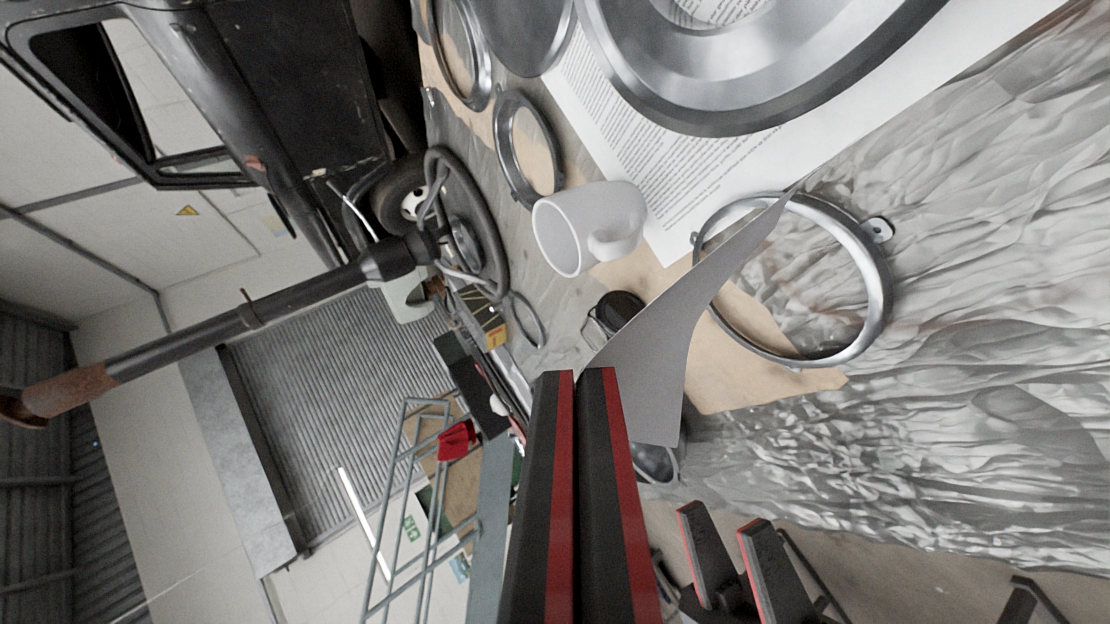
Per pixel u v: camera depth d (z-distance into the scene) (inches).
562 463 2.45
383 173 106.32
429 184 40.06
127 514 219.02
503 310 41.59
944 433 10.03
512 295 34.71
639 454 23.57
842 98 8.62
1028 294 7.58
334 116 85.57
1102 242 6.56
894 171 8.46
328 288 32.00
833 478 13.81
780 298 12.30
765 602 7.95
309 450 246.23
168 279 265.34
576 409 3.33
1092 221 6.55
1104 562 8.45
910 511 11.85
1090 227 6.59
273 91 74.64
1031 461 8.76
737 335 14.31
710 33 9.55
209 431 225.37
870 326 9.88
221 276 281.50
